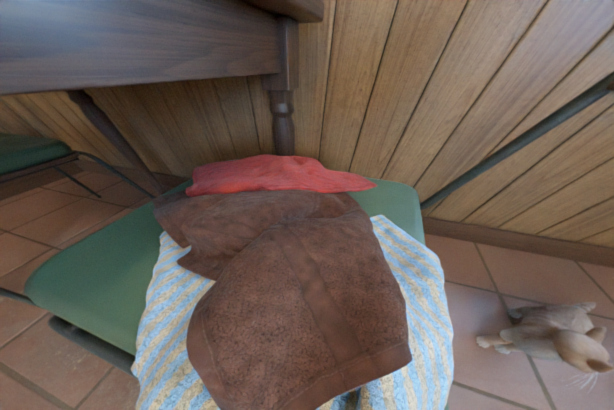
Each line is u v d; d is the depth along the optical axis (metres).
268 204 0.191
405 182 0.612
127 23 0.133
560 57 0.324
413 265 0.166
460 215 0.654
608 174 0.437
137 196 0.992
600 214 0.515
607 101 0.349
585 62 0.321
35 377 0.418
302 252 0.134
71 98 0.567
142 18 0.140
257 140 0.649
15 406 0.382
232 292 0.107
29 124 0.982
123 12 0.129
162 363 0.114
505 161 0.478
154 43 0.151
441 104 0.423
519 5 0.295
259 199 0.201
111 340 0.143
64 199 0.971
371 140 0.534
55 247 0.717
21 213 0.881
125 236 0.222
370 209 0.260
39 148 0.473
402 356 0.088
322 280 0.126
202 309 0.104
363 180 0.318
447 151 0.499
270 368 0.093
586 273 0.619
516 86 0.367
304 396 0.090
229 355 0.089
